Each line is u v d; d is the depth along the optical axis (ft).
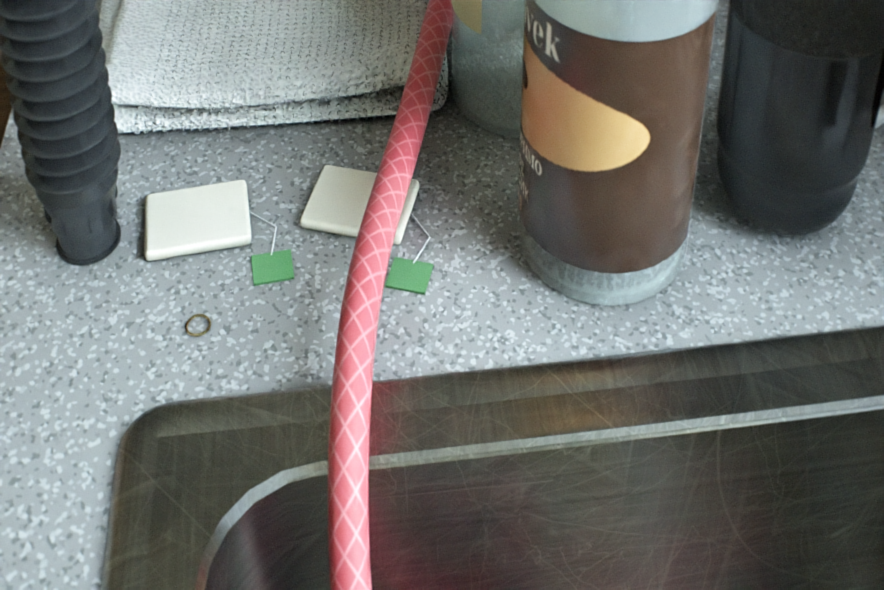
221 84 2.002
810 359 1.604
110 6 2.212
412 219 1.845
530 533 1.587
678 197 1.634
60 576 1.383
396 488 1.519
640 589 1.668
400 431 1.528
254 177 1.926
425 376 1.592
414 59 1.942
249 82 2.005
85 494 1.469
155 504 1.448
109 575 1.369
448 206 1.866
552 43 1.529
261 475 1.480
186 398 1.584
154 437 1.522
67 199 1.704
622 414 1.543
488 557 1.599
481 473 1.524
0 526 1.434
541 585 1.639
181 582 1.367
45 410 1.570
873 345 1.618
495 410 1.551
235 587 1.474
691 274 1.746
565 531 1.593
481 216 1.848
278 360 1.632
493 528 1.574
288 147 1.983
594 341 1.650
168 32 2.115
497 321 1.681
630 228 1.622
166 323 1.687
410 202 1.850
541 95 1.586
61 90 1.603
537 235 1.702
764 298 1.707
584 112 1.541
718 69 2.138
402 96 1.884
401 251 1.791
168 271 1.766
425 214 1.853
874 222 1.826
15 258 1.792
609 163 1.567
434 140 1.992
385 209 1.663
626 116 1.527
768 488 1.602
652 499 1.584
